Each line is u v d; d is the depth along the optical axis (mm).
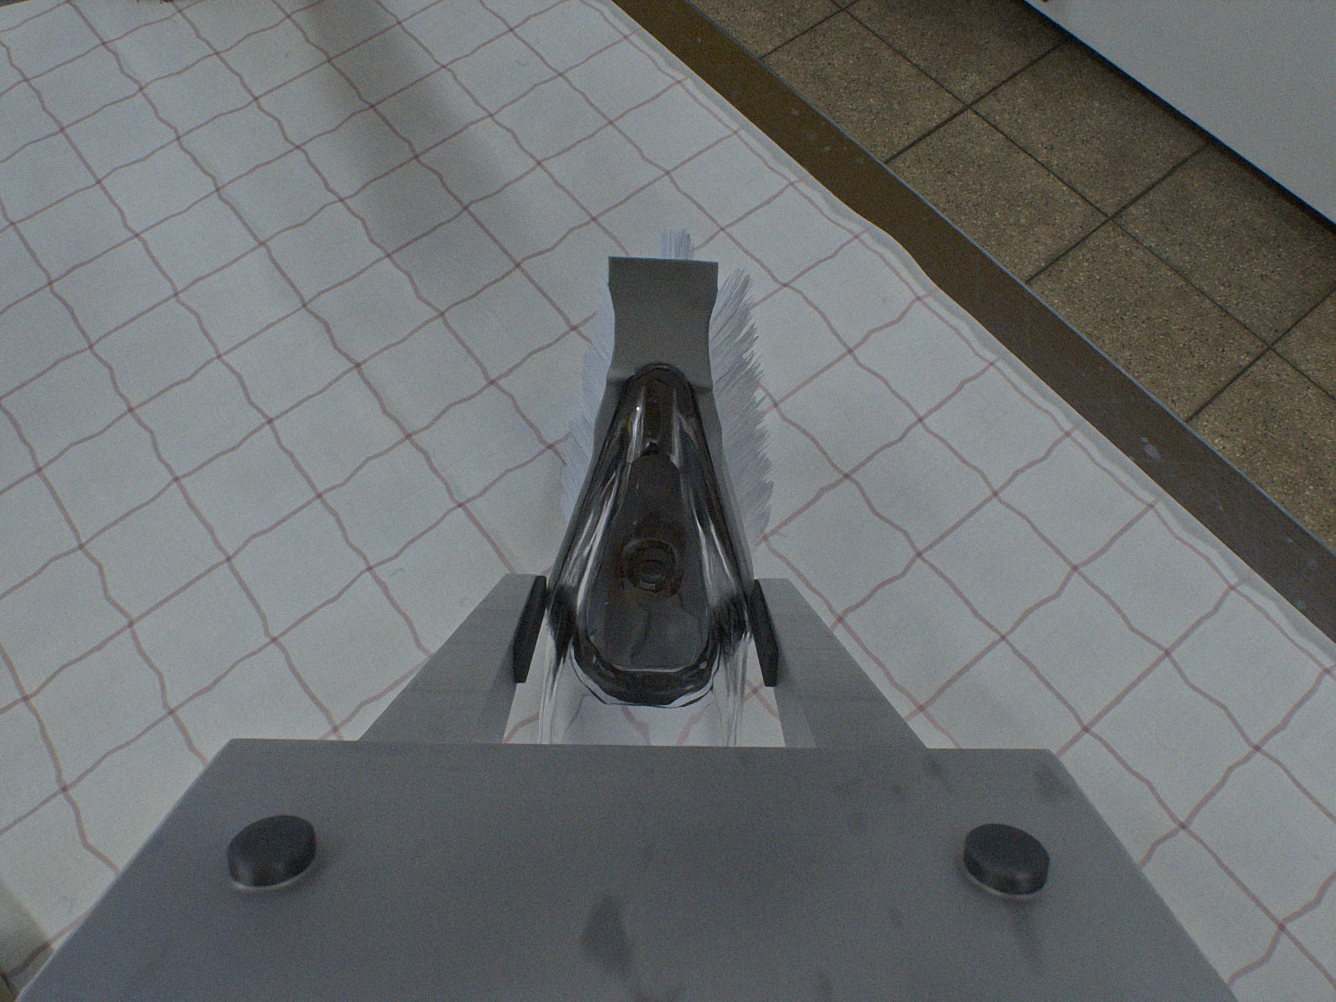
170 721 221
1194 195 1379
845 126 1437
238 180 293
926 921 60
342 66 314
